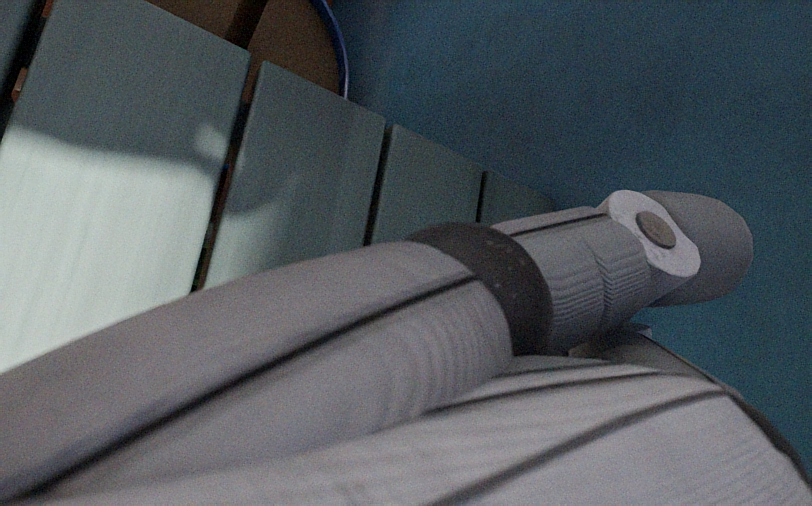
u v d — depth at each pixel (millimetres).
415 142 306
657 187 331
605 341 71
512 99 490
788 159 269
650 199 72
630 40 383
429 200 310
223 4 715
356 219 275
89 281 196
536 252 53
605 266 57
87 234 197
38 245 187
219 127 232
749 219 277
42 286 186
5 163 182
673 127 332
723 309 277
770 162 276
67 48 197
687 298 74
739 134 294
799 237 255
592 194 375
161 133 216
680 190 316
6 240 181
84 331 194
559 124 425
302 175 257
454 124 569
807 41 276
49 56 193
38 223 187
